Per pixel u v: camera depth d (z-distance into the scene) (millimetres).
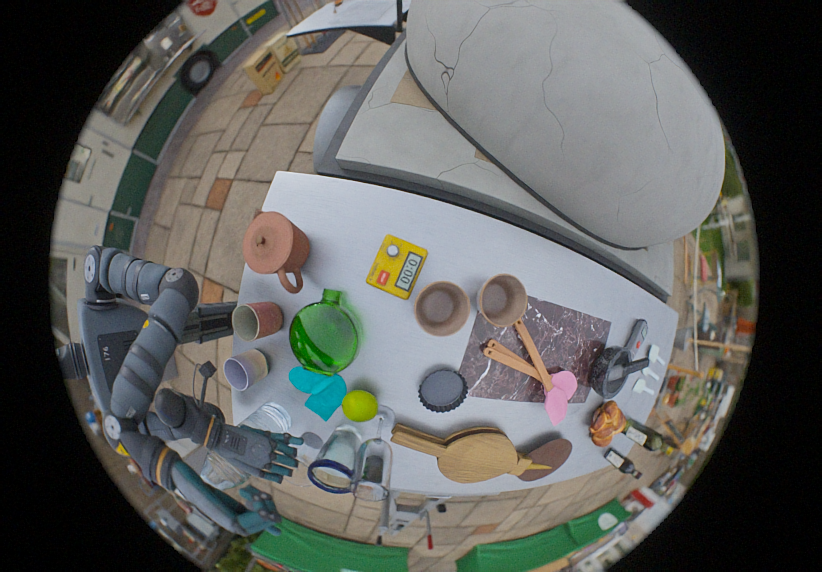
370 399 374
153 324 155
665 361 410
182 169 1479
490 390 415
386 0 565
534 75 196
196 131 1499
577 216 391
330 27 555
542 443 409
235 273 1432
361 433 414
